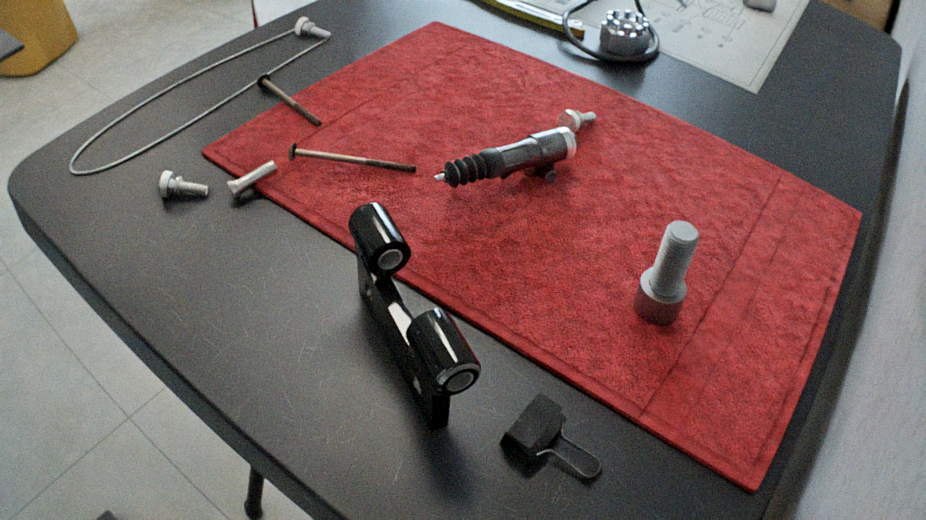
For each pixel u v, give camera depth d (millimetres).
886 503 195
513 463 344
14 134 1820
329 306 414
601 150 532
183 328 397
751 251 457
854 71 702
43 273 1414
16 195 481
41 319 1317
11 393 1175
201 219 465
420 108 563
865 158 564
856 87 671
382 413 363
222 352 386
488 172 472
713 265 446
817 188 517
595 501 328
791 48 722
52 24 2063
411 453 346
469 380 322
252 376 375
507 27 689
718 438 350
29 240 1489
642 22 658
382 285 376
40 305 1345
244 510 1061
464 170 462
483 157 471
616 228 468
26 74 2066
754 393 371
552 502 328
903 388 251
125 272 427
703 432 353
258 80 580
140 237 451
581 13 727
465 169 461
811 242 468
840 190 524
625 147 537
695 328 406
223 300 414
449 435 355
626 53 657
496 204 479
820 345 402
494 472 340
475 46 647
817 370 387
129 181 494
